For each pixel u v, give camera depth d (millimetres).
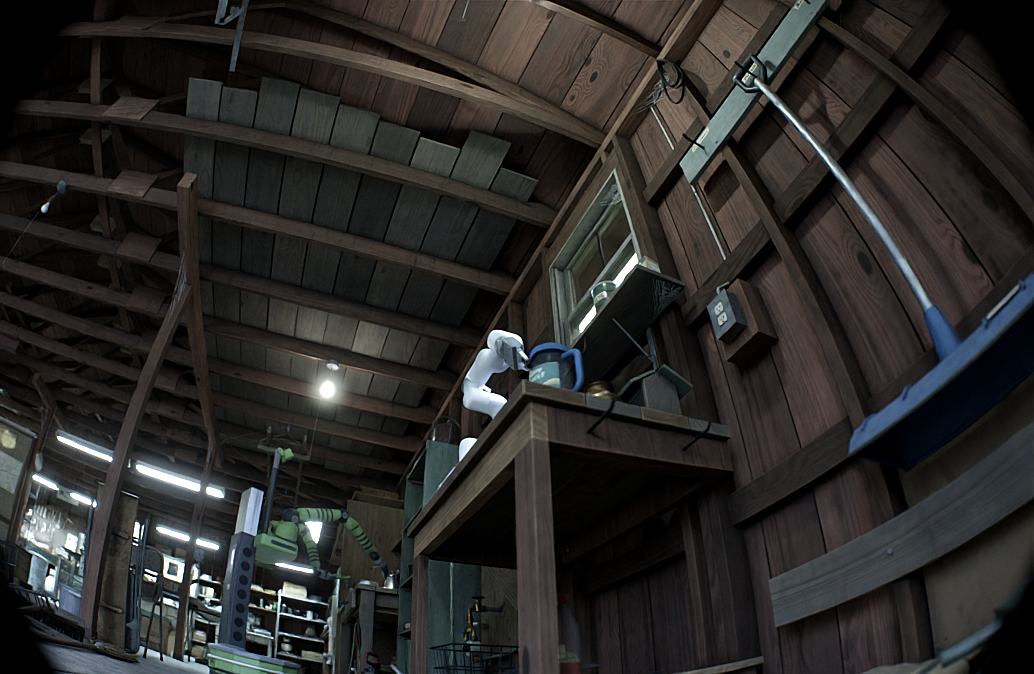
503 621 2225
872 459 748
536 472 997
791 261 1190
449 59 2504
